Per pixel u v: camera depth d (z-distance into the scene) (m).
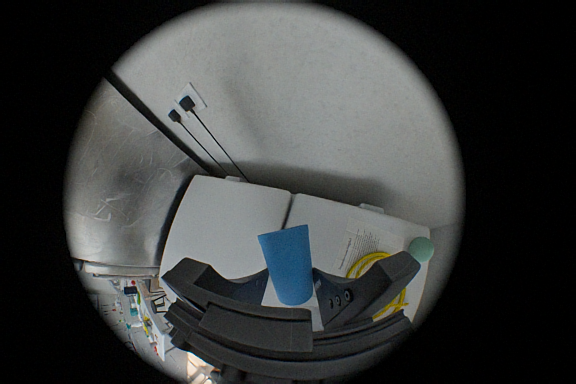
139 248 0.239
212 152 0.433
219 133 0.299
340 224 0.185
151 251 0.291
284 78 0.110
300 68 0.086
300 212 0.223
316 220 0.205
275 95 0.147
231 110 0.205
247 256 0.219
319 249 0.181
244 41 0.055
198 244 0.271
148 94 0.131
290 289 0.088
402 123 0.065
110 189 0.132
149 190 0.278
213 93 0.161
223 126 0.265
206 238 0.270
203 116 0.236
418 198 0.139
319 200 0.220
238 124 0.246
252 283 0.070
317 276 0.084
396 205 0.238
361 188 0.284
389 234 0.131
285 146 0.274
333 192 0.391
